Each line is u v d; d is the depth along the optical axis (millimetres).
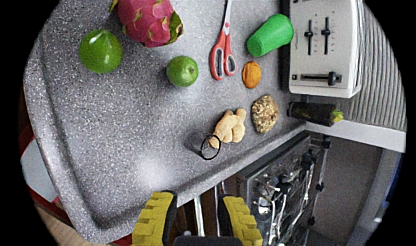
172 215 123
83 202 225
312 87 462
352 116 566
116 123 261
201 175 397
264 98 490
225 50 365
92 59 184
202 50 338
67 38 196
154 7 183
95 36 178
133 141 284
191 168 379
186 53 316
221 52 358
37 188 655
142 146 296
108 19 223
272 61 503
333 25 378
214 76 359
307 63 455
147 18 186
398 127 450
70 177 207
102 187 263
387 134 479
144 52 267
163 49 286
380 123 498
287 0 447
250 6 400
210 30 340
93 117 238
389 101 461
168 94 309
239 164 445
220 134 375
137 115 281
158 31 191
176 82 270
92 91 231
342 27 364
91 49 178
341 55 385
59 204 926
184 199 344
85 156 239
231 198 137
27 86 157
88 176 246
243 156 470
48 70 189
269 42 384
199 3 311
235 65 391
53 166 190
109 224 266
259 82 480
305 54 452
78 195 217
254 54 414
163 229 98
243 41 407
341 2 346
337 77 416
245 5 389
